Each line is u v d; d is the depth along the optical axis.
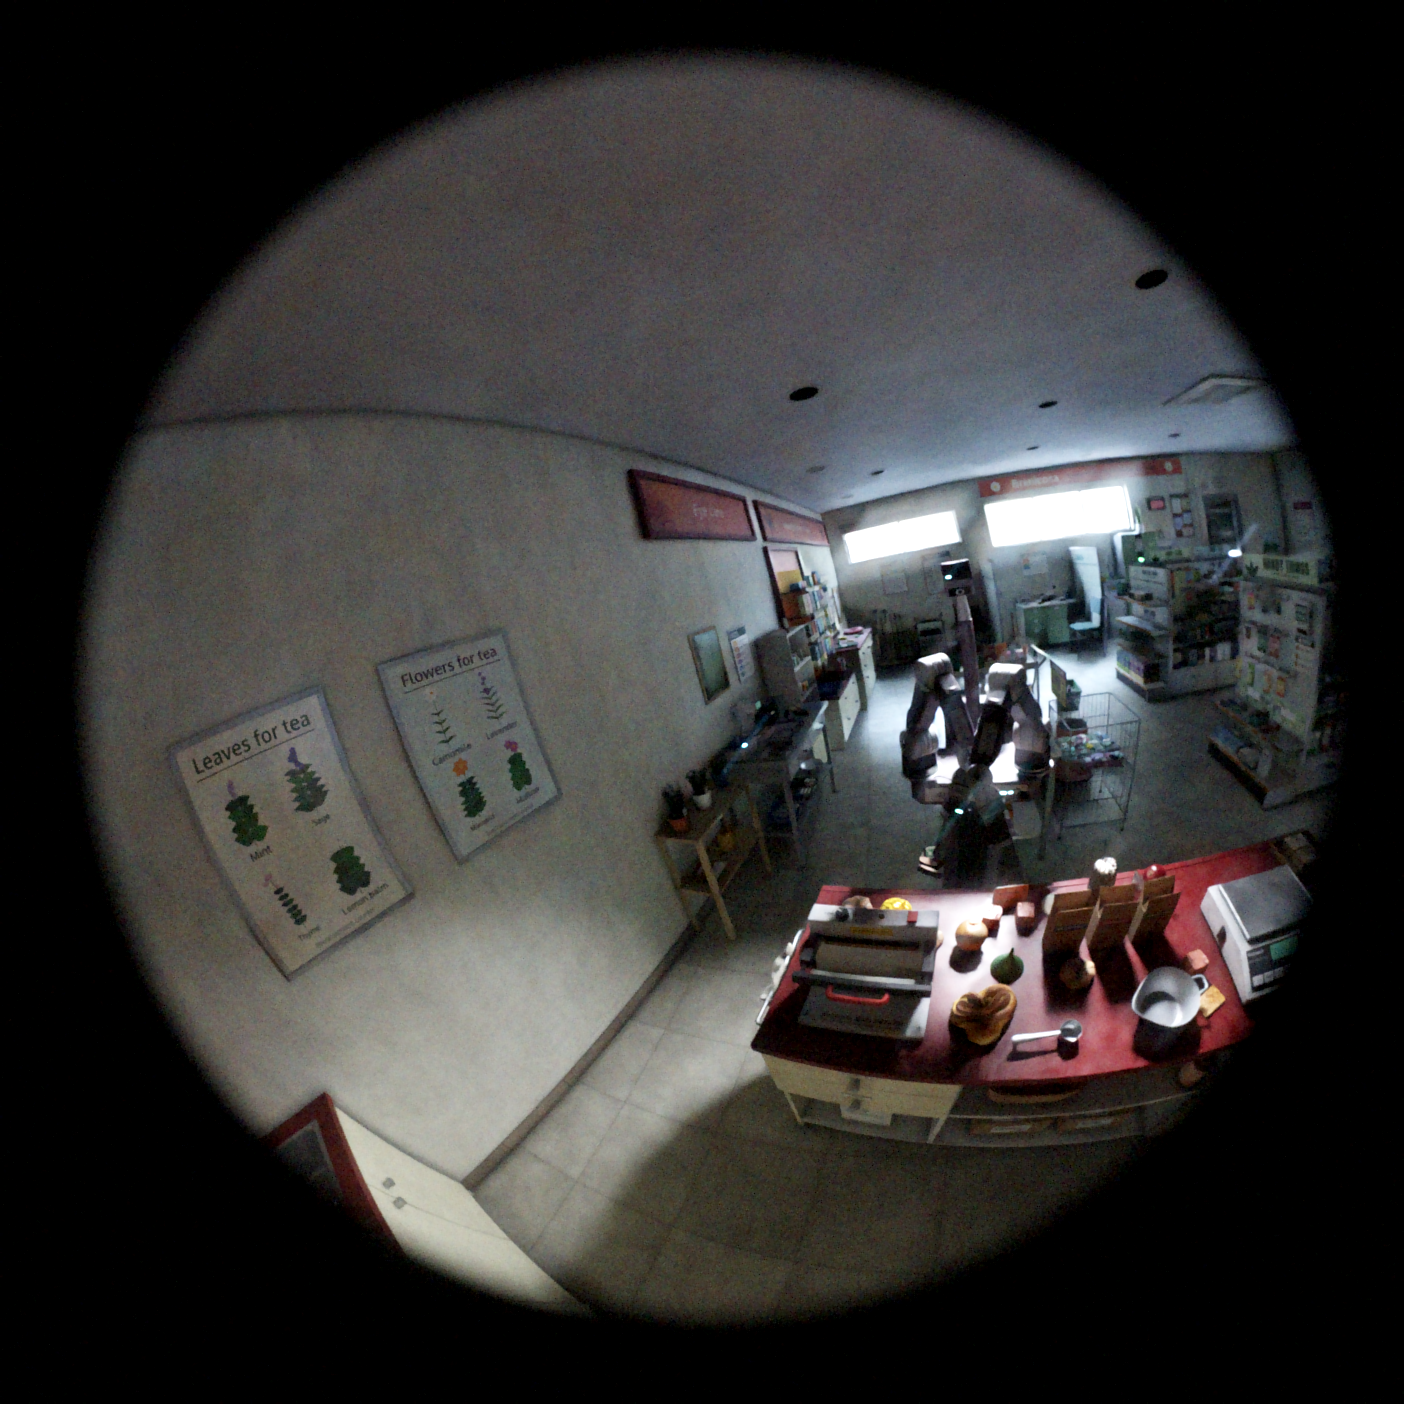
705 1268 0.373
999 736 0.771
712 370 1.528
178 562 0.401
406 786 1.040
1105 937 0.520
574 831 1.623
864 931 0.733
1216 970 0.254
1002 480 4.953
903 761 1.182
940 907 0.916
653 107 0.227
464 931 1.094
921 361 1.576
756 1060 1.270
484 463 1.368
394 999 0.790
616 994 1.612
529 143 0.248
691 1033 1.485
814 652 4.148
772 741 2.644
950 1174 0.516
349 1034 0.607
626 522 2.158
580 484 1.861
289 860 0.648
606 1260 0.391
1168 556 2.296
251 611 0.629
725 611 3.055
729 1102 1.083
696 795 2.216
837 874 2.385
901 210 0.547
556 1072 1.192
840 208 0.573
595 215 0.523
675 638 2.452
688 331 1.181
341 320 0.468
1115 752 1.598
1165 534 3.577
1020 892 0.789
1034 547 5.049
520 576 1.531
